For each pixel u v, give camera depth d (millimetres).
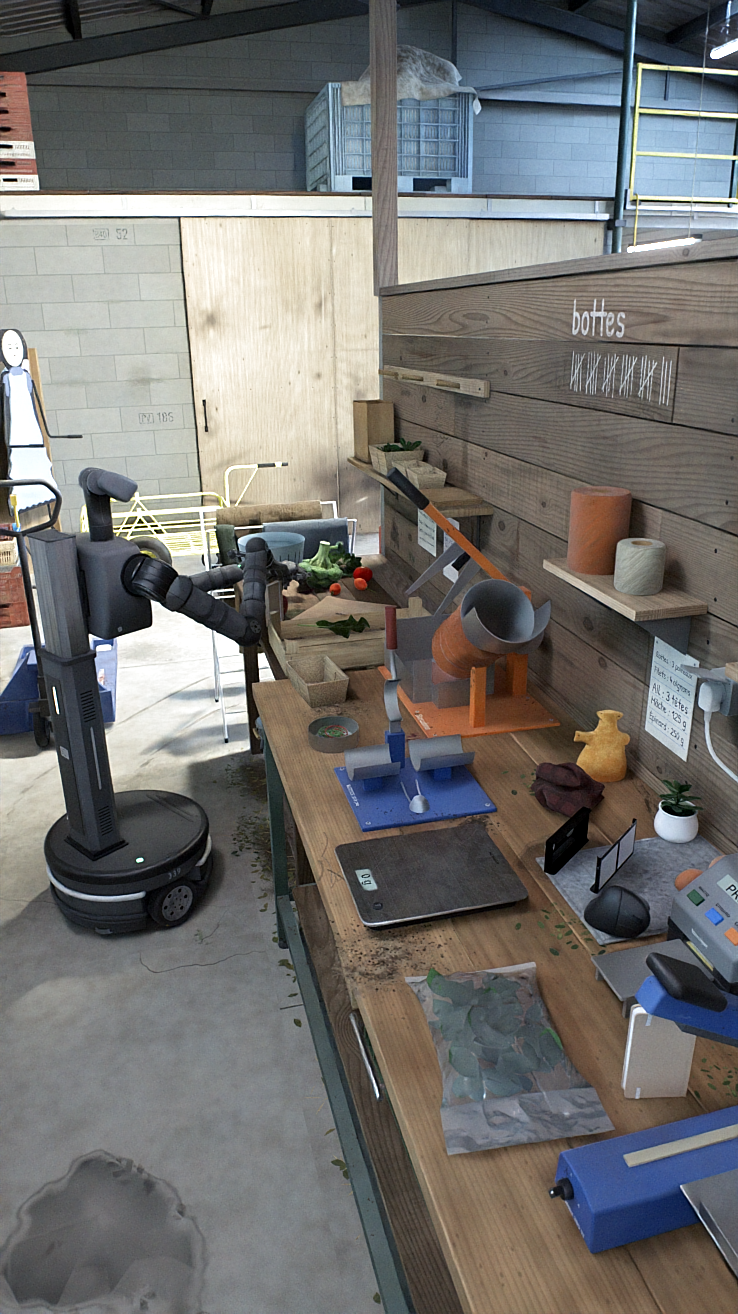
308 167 7616
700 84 11582
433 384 2846
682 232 8076
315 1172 1975
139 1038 2363
